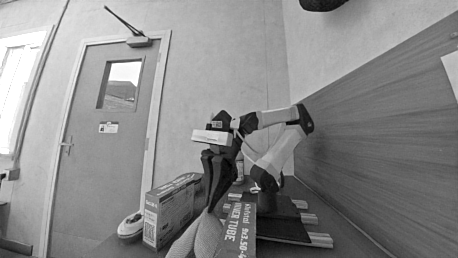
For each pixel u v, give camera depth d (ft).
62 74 3.132
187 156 2.603
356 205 0.970
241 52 2.948
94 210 2.502
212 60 2.947
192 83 2.871
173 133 2.697
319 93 1.550
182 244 0.595
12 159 2.752
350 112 1.074
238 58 2.925
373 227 0.812
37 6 3.739
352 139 1.048
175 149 2.638
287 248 0.781
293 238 0.783
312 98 1.716
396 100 0.711
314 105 1.666
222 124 0.963
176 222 0.905
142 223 0.835
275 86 2.769
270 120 1.180
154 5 3.352
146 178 2.518
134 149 2.691
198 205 1.286
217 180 0.721
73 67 3.093
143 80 2.965
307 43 1.935
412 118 0.629
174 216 0.890
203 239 0.574
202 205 1.289
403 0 0.675
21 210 2.548
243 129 1.040
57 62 3.217
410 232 0.600
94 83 3.032
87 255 0.650
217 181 0.720
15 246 2.370
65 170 2.681
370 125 0.885
